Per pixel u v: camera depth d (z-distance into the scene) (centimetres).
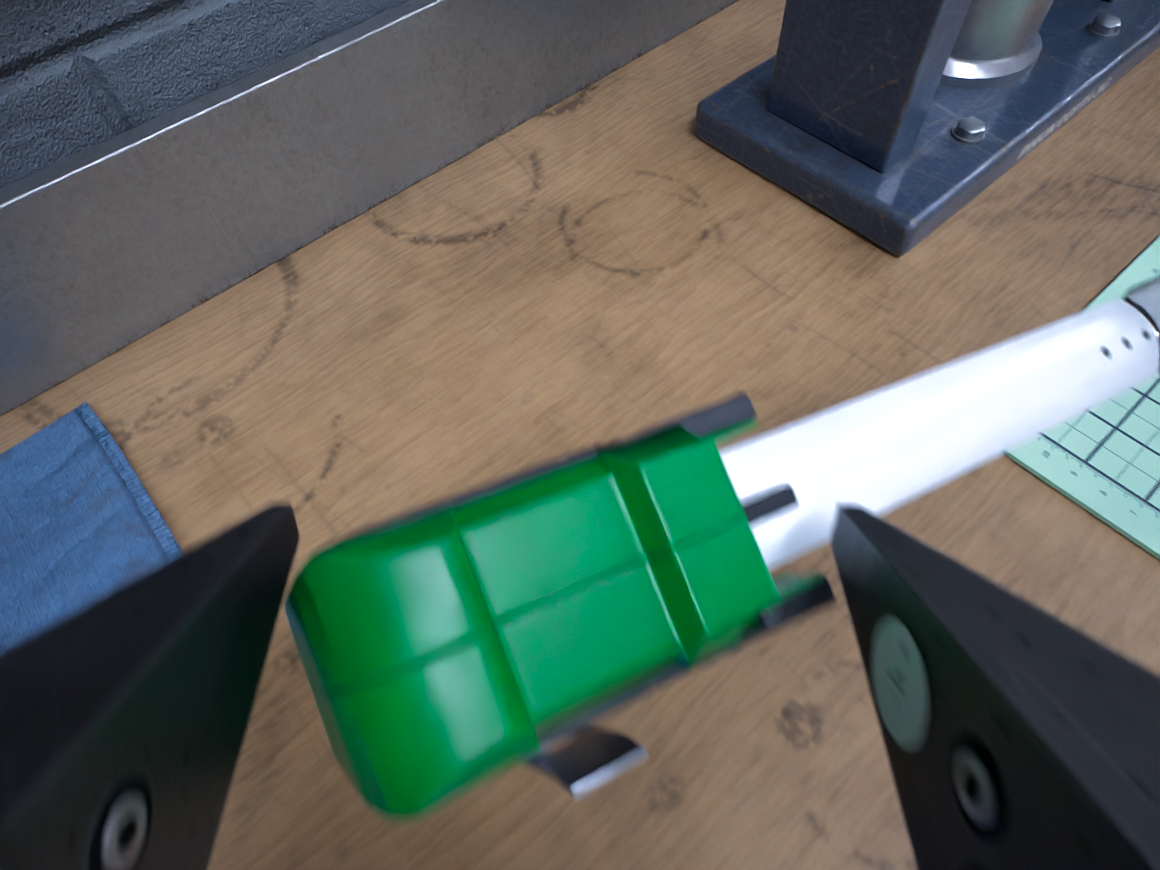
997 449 12.7
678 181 42.8
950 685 6.8
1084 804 5.1
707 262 39.2
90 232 33.2
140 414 35.5
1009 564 29.5
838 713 26.8
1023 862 5.7
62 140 33.1
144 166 33.0
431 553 7.6
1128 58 43.8
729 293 38.0
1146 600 28.5
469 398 35.1
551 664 8.2
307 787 26.3
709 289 38.2
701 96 47.1
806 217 40.7
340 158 39.3
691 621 8.7
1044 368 13.4
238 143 35.2
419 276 39.7
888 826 24.8
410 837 25.3
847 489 11.0
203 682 7.3
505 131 45.9
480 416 34.5
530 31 42.4
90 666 6.3
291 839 25.4
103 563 30.8
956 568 8.0
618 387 35.1
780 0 52.8
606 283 38.8
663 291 38.3
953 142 39.9
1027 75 42.7
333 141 38.4
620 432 33.7
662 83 48.1
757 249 39.6
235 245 38.4
